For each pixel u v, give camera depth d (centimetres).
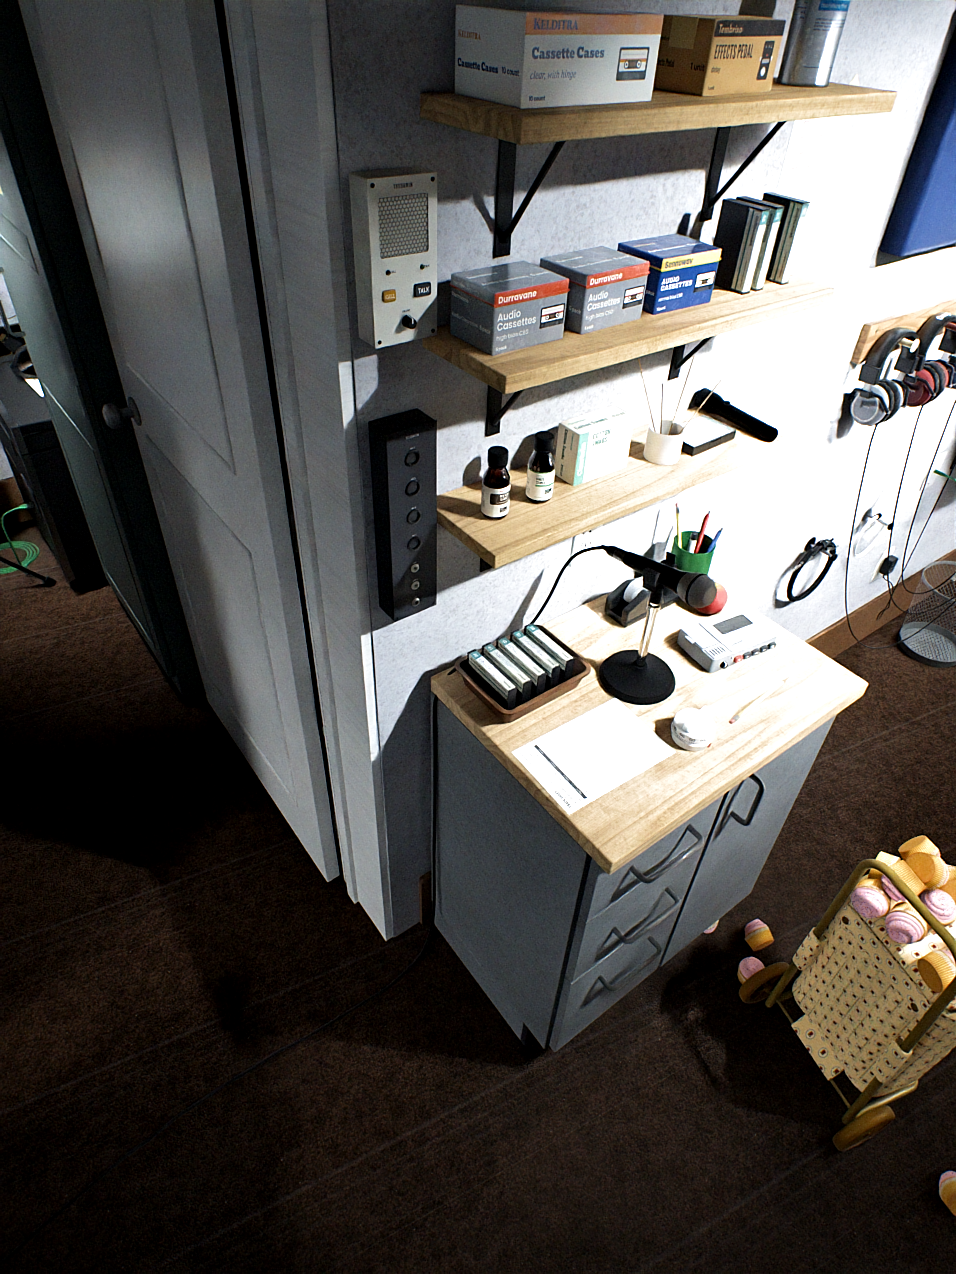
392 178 79.7
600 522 111.7
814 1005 157.3
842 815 213.2
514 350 91.7
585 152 96.6
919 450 212.6
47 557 287.7
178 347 127.1
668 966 178.9
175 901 186.2
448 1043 164.3
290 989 171.5
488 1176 146.6
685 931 164.9
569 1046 164.8
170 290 119.7
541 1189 145.3
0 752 218.1
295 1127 151.4
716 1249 139.5
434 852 161.0
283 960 176.4
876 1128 148.9
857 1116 150.4
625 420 114.9
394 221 82.4
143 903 185.5
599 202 102.0
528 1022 157.0
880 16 114.4
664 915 134.1
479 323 89.5
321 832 177.1
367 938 181.1
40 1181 143.2
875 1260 139.3
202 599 185.4
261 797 210.0
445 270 93.7
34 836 198.1
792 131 116.2
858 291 151.0
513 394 105.1
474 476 115.5
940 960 124.4
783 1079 161.5
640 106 79.0
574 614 147.2
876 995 139.0
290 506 123.0
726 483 160.4
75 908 183.8
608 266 95.0
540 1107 155.8
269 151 86.7
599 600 150.8
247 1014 167.1
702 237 117.1
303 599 193.1
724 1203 144.8
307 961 176.4
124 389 169.8
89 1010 166.4
